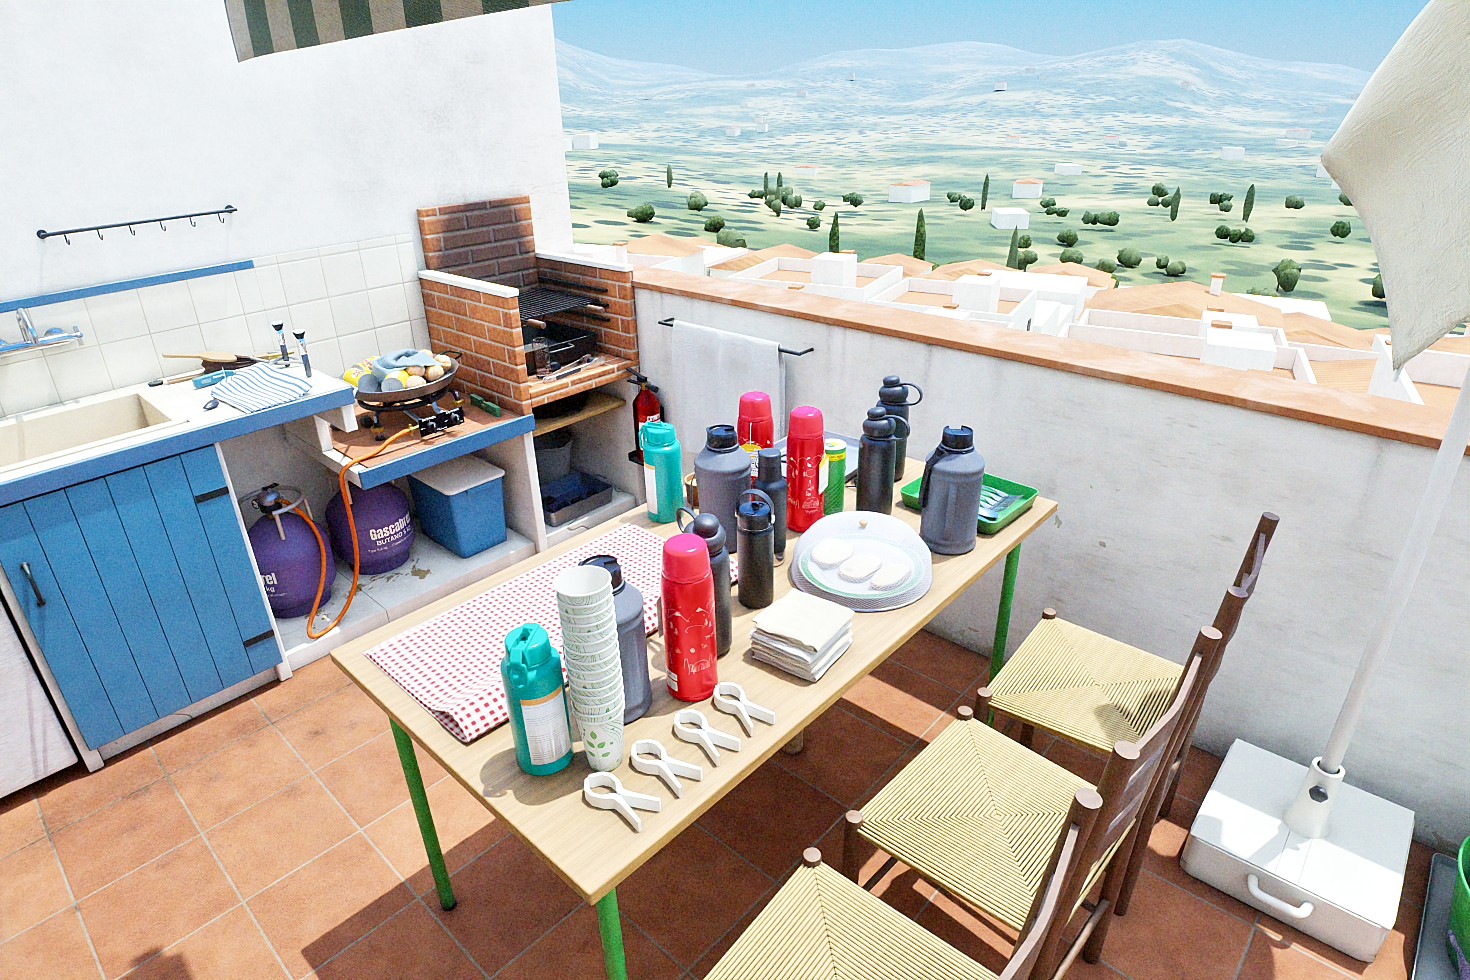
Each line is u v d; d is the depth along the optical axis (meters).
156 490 2.189
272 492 2.748
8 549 1.967
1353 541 1.845
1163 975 1.681
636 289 3.250
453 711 1.345
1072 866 1.059
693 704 1.407
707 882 1.933
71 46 2.242
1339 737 1.749
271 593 2.751
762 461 1.712
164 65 2.424
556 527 3.410
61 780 2.238
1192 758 2.242
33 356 2.377
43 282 2.355
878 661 1.525
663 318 3.200
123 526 2.152
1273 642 2.044
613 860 1.118
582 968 1.739
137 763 2.301
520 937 1.808
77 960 1.742
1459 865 1.619
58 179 2.311
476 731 1.329
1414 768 1.905
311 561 2.789
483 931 1.822
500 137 3.327
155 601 2.263
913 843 1.485
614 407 3.434
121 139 2.398
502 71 3.250
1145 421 2.085
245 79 2.598
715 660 1.412
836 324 2.630
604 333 3.419
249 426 2.318
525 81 3.336
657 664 1.508
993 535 1.911
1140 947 1.742
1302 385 1.967
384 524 3.007
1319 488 1.859
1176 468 2.071
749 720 1.336
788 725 1.354
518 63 3.290
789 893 1.396
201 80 2.508
